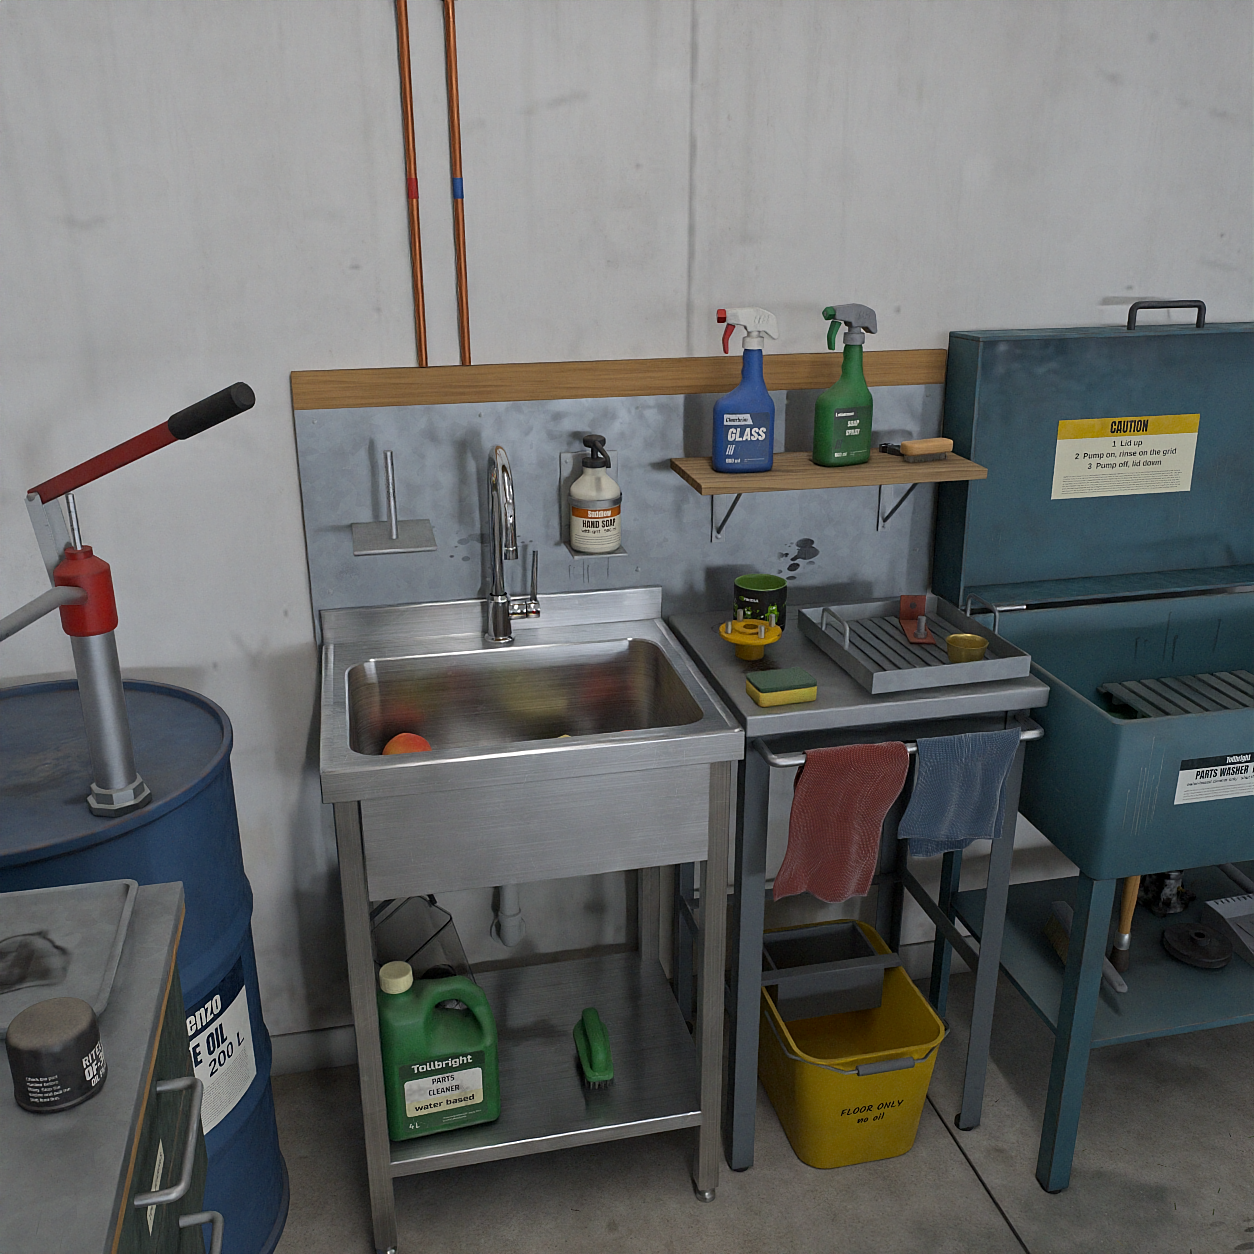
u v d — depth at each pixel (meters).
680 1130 2.248
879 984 2.291
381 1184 1.921
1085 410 2.282
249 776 2.175
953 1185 2.125
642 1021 2.231
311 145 1.855
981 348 2.081
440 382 1.998
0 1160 0.998
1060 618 2.259
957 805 1.882
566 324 2.031
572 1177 2.143
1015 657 1.908
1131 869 1.884
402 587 2.098
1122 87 2.107
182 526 2.002
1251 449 2.389
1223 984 2.144
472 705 2.085
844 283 2.114
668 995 2.301
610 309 2.039
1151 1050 2.450
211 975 1.747
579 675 2.114
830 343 2.001
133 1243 1.082
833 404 2.017
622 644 2.115
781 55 1.964
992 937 2.097
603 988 2.321
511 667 2.082
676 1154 2.193
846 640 1.936
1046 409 2.264
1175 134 2.157
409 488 2.043
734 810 2.427
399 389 1.987
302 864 2.256
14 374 1.870
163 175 1.824
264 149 1.843
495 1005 2.274
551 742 1.729
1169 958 2.215
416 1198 2.100
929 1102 2.323
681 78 1.941
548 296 2.009
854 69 1.997
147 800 1.633
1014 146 2.100
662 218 2.008
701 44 1.931
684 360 2.076
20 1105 1.050
